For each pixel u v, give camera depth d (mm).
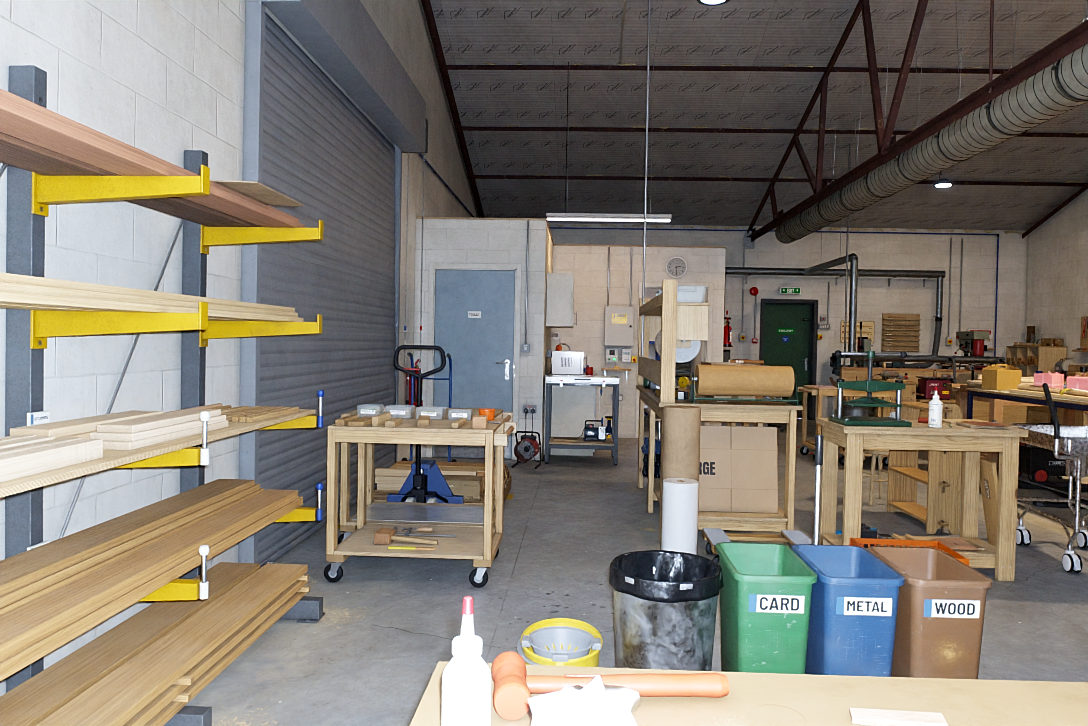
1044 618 3567
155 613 2815
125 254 2962
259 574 3311
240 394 3990
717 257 10082
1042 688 1046
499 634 3271
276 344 4328
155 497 3209
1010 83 5149
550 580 4030
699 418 4451
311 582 3910
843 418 4306
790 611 2347
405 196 7629
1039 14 8058
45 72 2366
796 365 13296
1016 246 12925
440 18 8449
